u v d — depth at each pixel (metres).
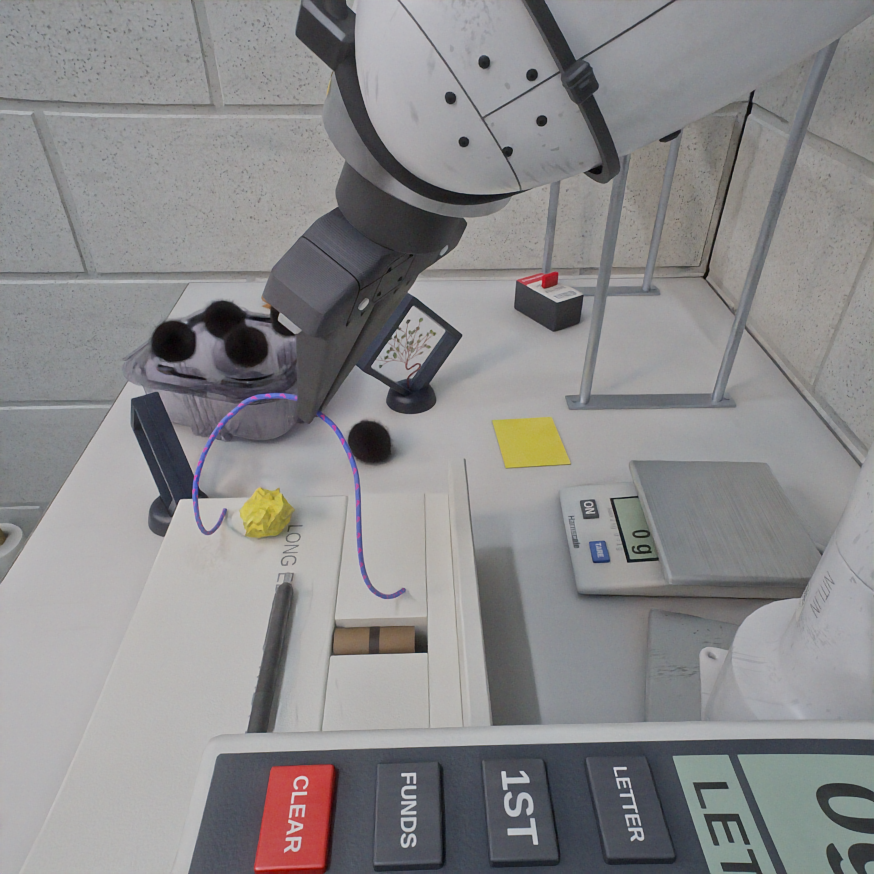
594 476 0.651
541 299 0.879
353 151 0.234
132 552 0.571
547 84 0.159
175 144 0.906
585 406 0.740
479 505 0.618
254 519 0.462
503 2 0.148
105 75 0.857
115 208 0.954
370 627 0.422
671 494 0.571
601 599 0.532
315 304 0.260
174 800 0.338
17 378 1.114
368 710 0.375
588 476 0.651
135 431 0.598
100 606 0.526
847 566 0.313
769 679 0.376
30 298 1.031
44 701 0.463
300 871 0.195
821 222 0.744
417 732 0.234
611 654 0.493
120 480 0.645
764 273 0.866
